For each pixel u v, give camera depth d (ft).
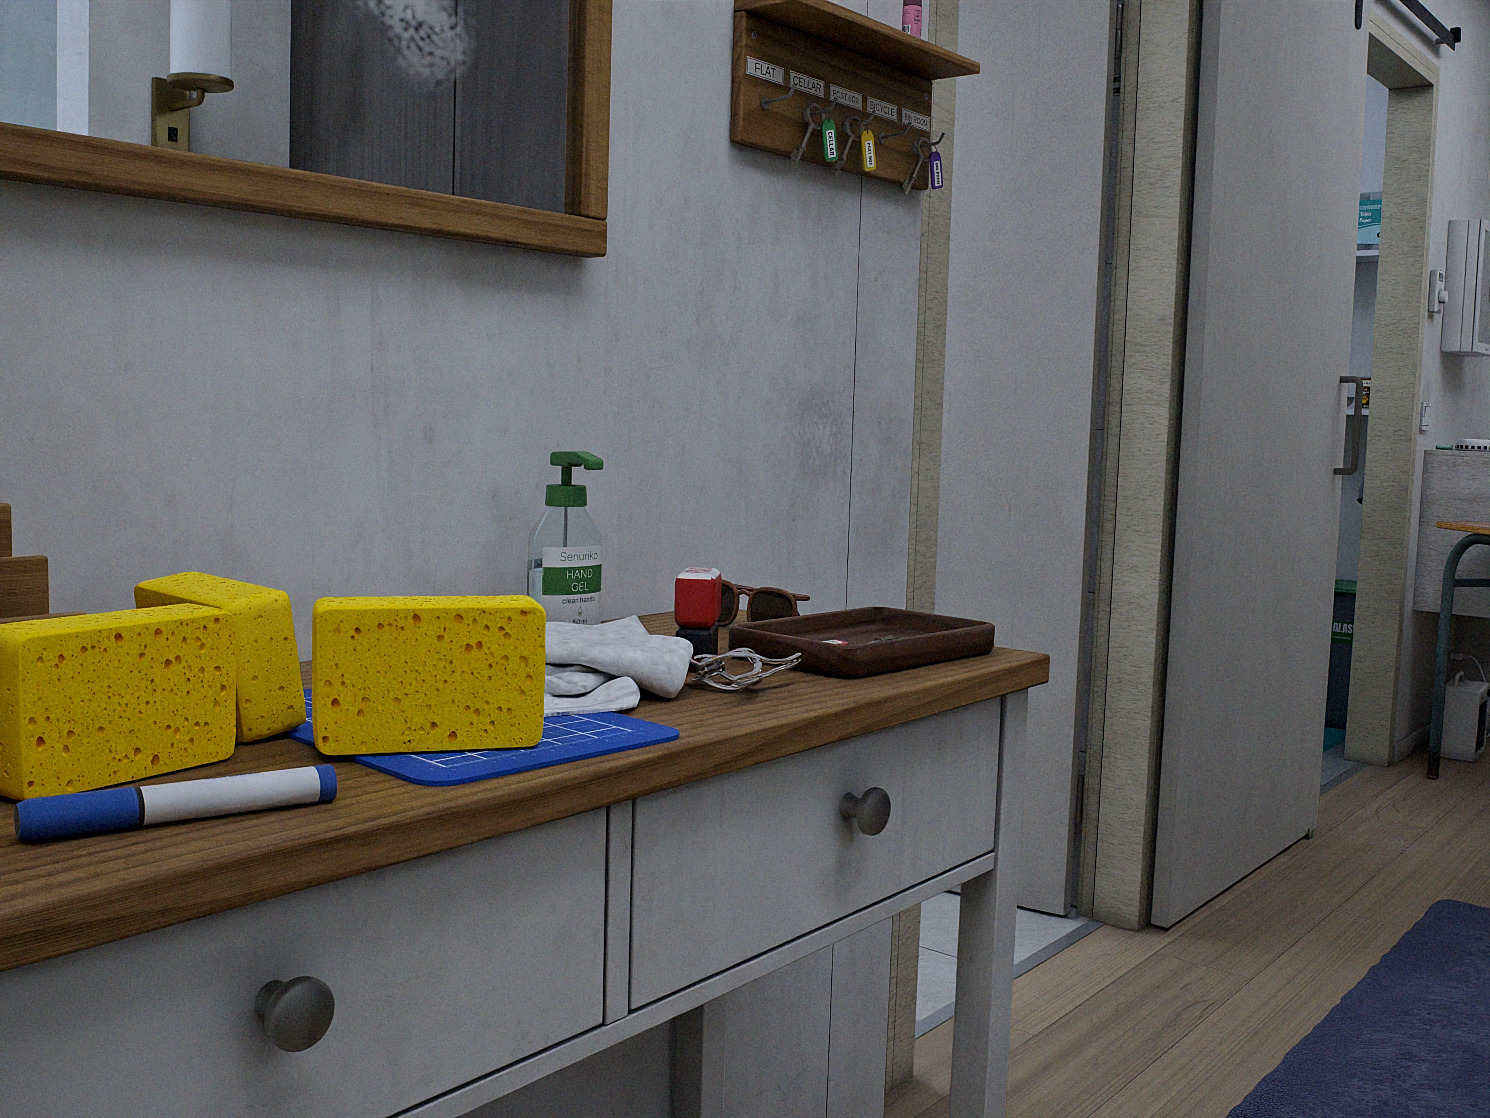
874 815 3.061
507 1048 2.393
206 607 2.368
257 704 2.489
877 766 3.217
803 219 4.673
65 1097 1.791
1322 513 10.962
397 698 2.417
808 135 4.501
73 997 1.790
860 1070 5.390
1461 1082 7.088
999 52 9.225
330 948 2.095
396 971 2.195
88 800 1.944
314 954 2.074
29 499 2.797
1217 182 8.779
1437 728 13.328
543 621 2.480
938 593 9.715
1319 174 10.278
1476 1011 7.968
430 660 2.425
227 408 3.120
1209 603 9.246
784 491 4.716
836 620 3.832
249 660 2.471
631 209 4.048
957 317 9.508
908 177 5.040
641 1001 2.652
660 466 4.234
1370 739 13.898
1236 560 9.569
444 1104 2.293
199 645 2.313
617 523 4.112
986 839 3.650
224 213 3.073
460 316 3.604
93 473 2.895
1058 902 9.382
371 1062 2.171
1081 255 9.020
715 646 3.416
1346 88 10.620
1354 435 10.983
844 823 3.132
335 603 2.389
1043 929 9.185
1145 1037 7.597
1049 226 9.121
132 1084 1.862
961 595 9.623
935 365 6.671
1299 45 9.748
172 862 1.858
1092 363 9.027
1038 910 9.539
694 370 4.316
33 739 2.077
